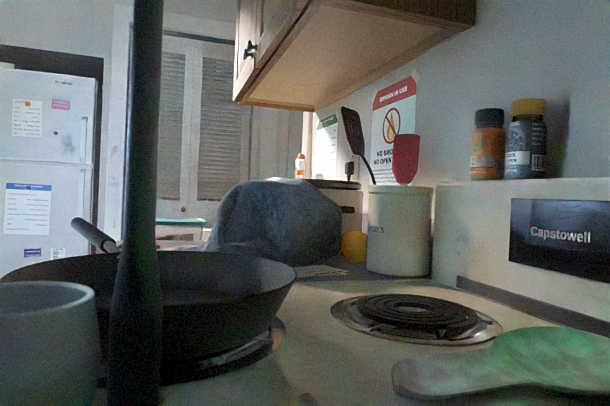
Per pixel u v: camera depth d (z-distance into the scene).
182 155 2.594
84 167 2.353
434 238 0.711
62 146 2.317
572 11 0.560
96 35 2.406
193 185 2.618
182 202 2.599
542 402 0.290
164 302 0.445
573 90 0.554
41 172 2.287
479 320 0.472
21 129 2.254
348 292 0.593
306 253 0.842
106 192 2.421
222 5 2.624
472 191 0.625
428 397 0.276
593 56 0.529
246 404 0.269
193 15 2.571
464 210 0.640
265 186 0.798
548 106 0.590
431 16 0.716
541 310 0.494
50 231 2.306
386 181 1.036
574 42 0.555
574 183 0.465
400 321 0.431
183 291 0.497
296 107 1.569
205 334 0.307
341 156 1.330
